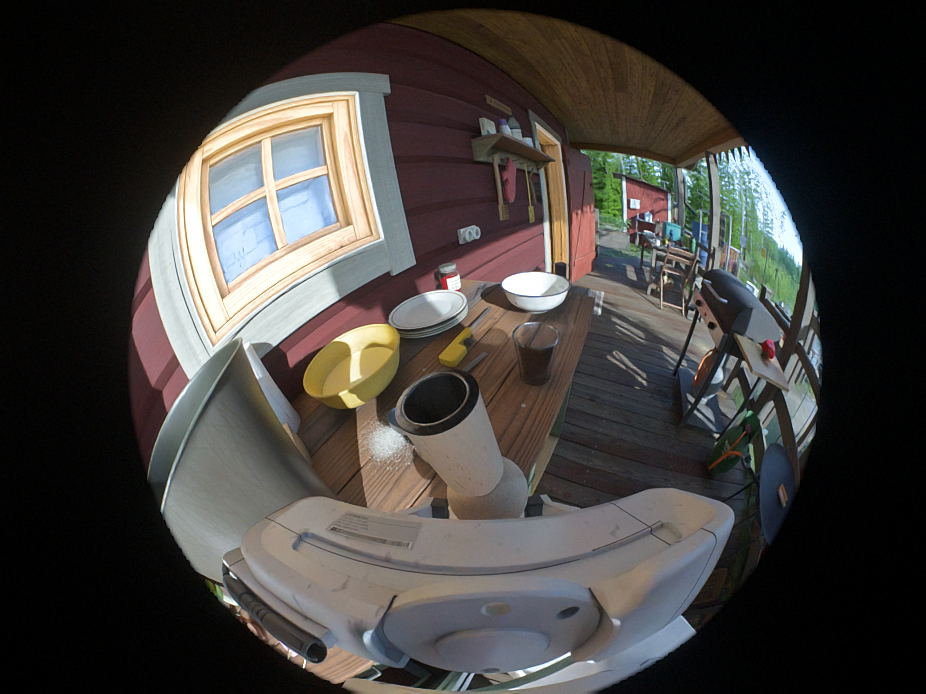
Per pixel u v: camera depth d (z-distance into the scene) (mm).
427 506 117
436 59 317
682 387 1217
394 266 699
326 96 194
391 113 420
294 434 359
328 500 87
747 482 474
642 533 51
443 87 475
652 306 2308
